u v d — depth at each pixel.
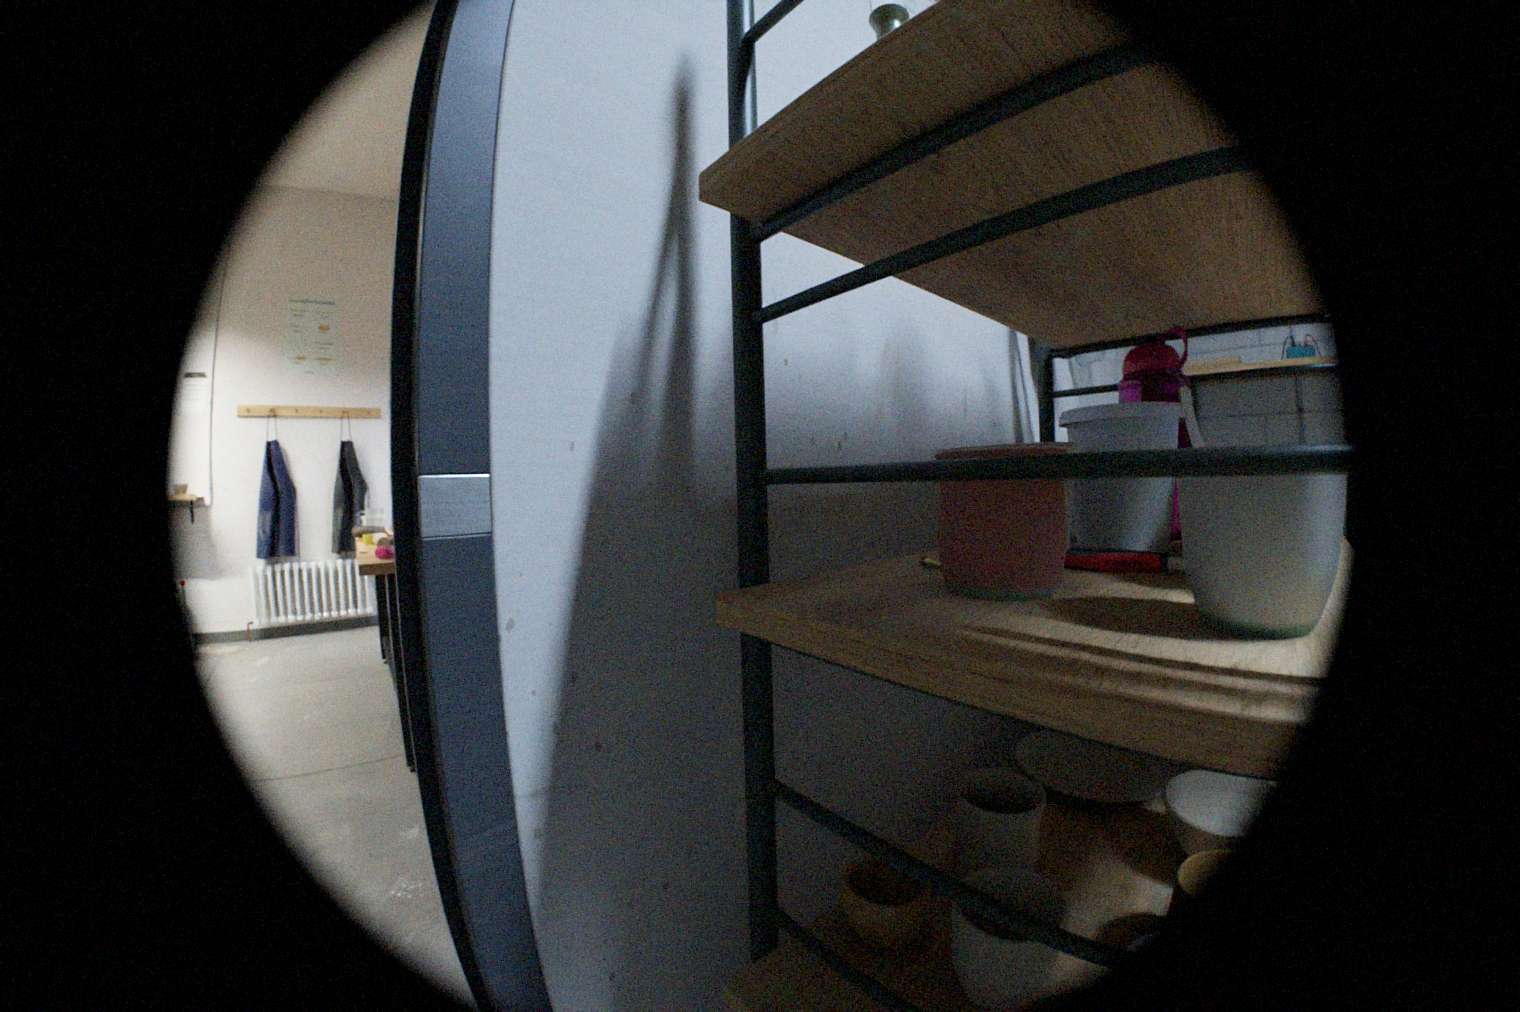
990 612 0.290
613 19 0.397
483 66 0.330
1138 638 0.227
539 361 0.368
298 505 3.390
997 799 0.499
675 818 0.440
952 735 0.751
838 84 0.253
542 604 0.369
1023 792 0.478
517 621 0.357
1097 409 0.461
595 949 0.385
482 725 0.338
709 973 0.459
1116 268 0.466
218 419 3.019
